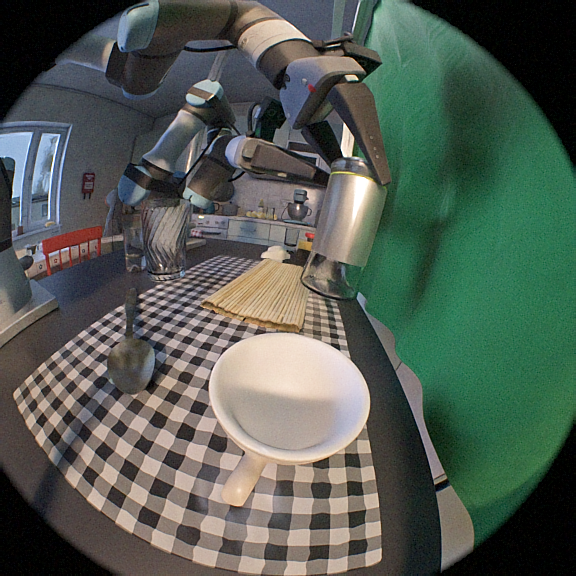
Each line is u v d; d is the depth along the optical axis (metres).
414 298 0.178
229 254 0.473
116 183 1.616
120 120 1.096
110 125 1.008
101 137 1.002
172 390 0.105
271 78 0.086
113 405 0.077
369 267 0.321
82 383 0.077
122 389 0.083
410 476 0.056
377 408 0.112
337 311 0.255
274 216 1.757
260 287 0.276
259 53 0.062
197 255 0.427
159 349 0.136
